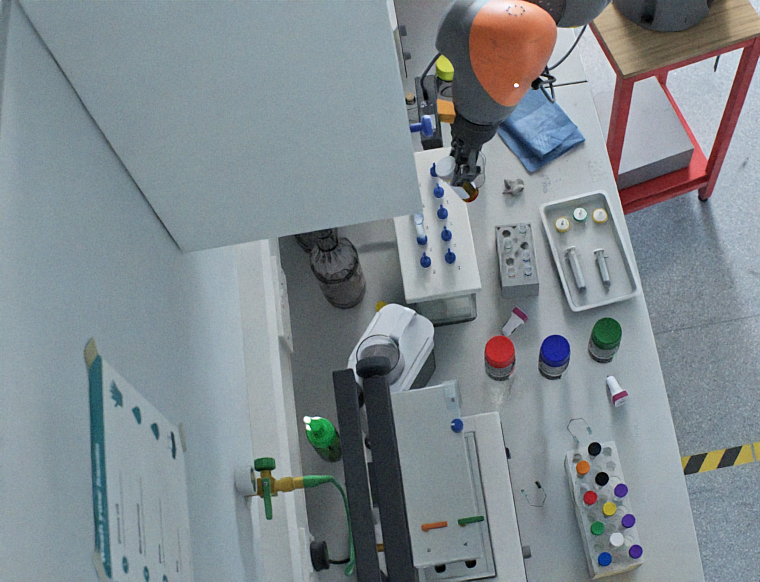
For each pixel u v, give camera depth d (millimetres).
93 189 999
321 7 915
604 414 1793
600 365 1829
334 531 1768
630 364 1823
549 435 1791
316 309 1934
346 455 1361
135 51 934
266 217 1270
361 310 1923
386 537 1371
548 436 1790
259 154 1134
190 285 1351
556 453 1777
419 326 1695
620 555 1659
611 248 1911
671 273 2836
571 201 1947
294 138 1114
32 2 845
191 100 1021
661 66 2149
